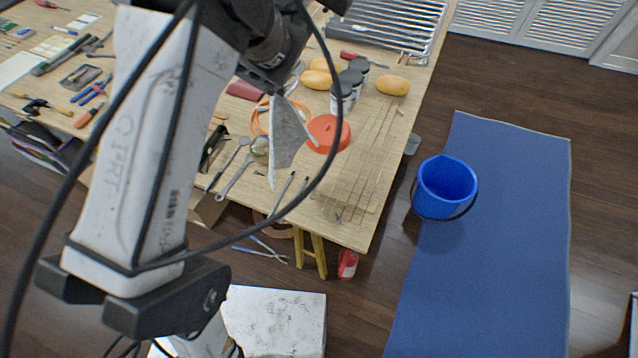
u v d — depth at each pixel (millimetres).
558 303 1333
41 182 1787
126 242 191
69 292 204
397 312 1332
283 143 620
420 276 1416
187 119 203
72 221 1636
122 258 190
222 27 194
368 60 1030
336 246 1512
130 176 189
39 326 1347
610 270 1407
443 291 1376
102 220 193
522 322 1296
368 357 1243
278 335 585
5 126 1626
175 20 156
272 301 620
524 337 1264
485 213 1586
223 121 910
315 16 1225
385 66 1018
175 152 202
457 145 1845
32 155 1692
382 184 768
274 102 471
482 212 1590
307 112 920
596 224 1535
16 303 139
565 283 1379
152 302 196
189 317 246
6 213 1676
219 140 816
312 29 213
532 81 2150
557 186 1663
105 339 1310
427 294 1371
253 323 598
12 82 1039
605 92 2065
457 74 2217
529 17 2203
